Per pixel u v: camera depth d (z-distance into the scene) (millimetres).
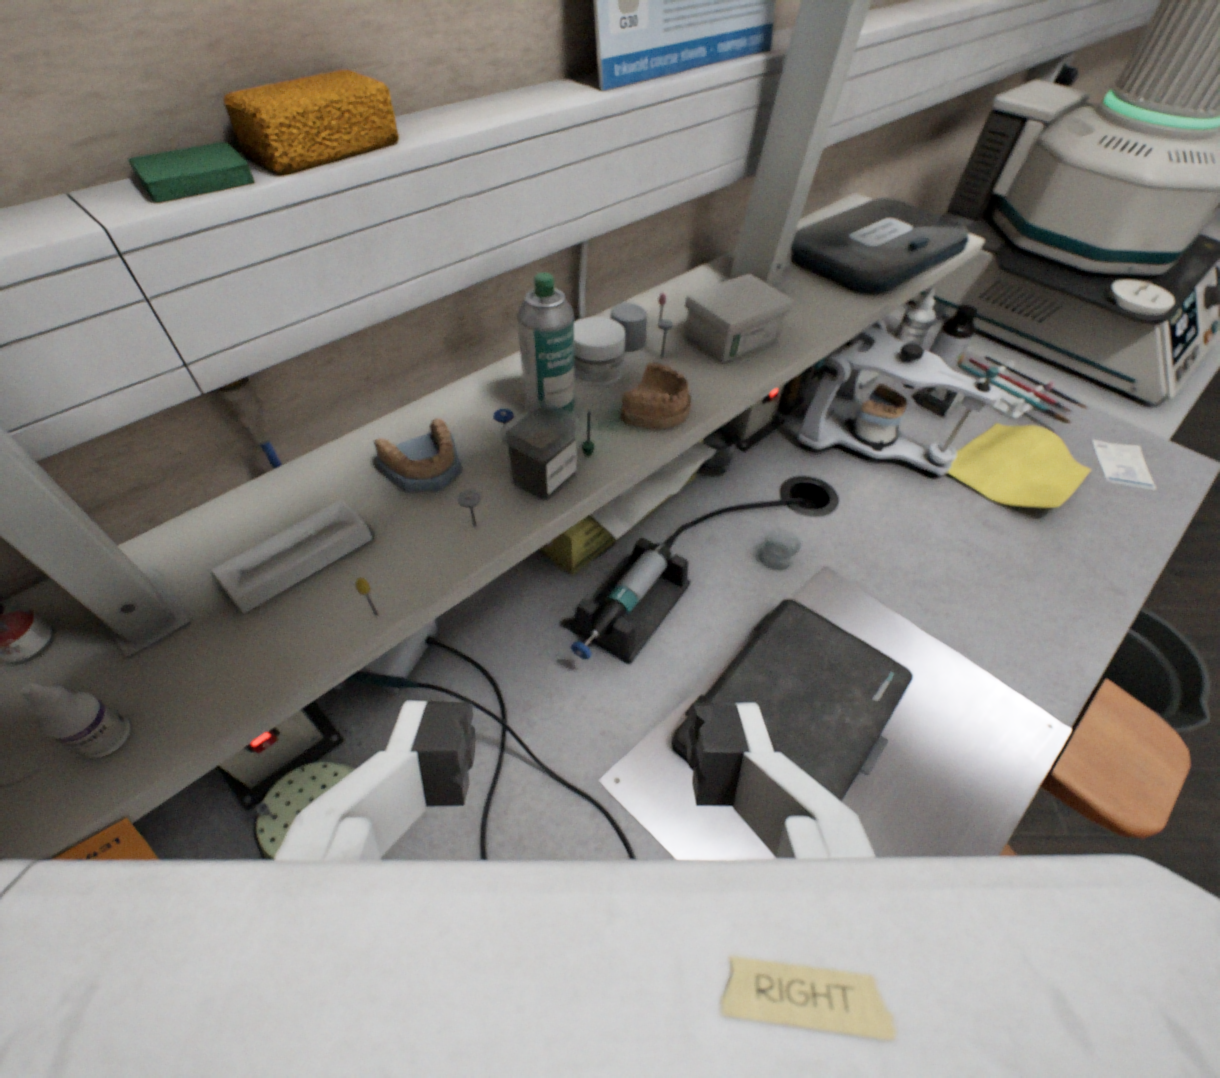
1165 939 89
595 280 696
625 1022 79
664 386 589
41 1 301
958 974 85
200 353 395
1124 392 985
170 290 364
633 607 643
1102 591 729
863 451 845
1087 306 946
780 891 94
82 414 369
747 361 651
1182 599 1740
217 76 366
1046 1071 75
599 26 471
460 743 132
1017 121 944
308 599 446
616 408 594
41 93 321
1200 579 1788
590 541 701
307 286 417
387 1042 76
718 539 760
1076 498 827
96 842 352
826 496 819
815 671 618
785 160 624
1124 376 962
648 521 775
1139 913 93
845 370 753
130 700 393
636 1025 78
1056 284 924
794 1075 74
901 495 819
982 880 97
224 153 364
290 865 97
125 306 353
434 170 430
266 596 440
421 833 537
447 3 428
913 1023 79
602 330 597
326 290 428
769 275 713
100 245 328
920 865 100
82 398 364
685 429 578
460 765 132
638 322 631
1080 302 950
